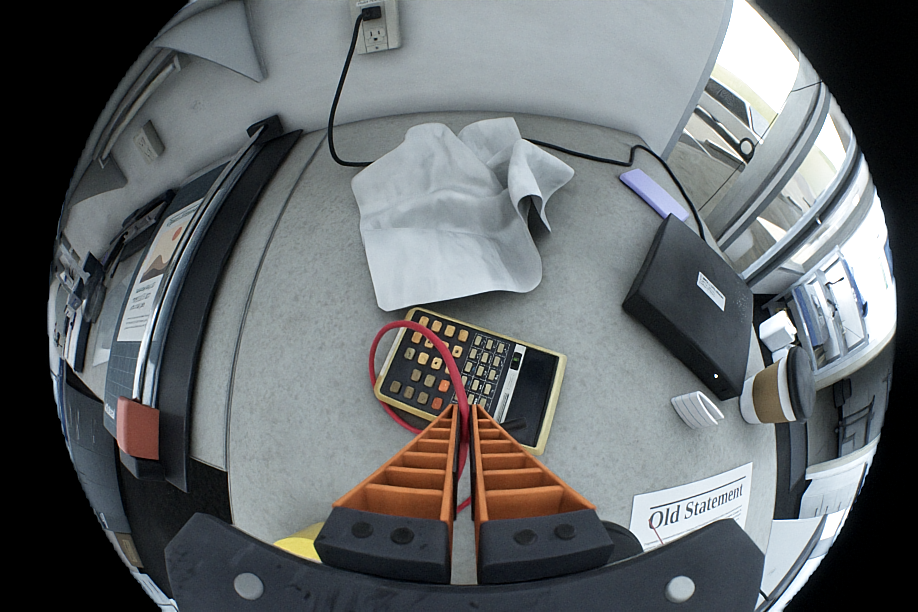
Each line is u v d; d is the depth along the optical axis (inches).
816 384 34.09
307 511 6.37
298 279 10.01
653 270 9.09
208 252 9.99
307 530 5.24
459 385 4.70
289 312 9.36
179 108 7.40
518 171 7.77
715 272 9.43
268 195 12.59
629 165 14.64
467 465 7.49
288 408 7.83
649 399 8.41
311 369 8.49
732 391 7.29
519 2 8.45
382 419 7.96
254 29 5.70
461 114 16.49
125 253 10.74
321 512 6.43
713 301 8.69
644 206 12.96
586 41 10.71
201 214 9.16
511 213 10.77
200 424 6.96
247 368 8.27
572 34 10.38
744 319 8.43
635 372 8.85
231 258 10.53
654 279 8.90
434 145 10.73
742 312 8.58
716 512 6.06
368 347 8.94
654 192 13.05
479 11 9.25
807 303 33.96
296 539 4.48
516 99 16.12
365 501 2.19
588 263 10.80
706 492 6.57
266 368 8.35
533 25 10.12
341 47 10.27
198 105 8.62
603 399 8.43
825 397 38.37
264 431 7.36
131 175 8.41
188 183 13.65
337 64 11.46
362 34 9.12
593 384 8.65
